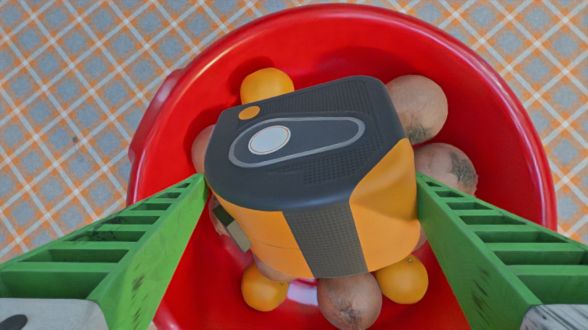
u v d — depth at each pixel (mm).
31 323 55
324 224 97
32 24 473
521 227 80
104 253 76
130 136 446
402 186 94
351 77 141
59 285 69
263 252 120
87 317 57
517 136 285
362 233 100
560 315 53
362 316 335
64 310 57
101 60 461
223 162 120
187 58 454
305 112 130
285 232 102
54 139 452
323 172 99
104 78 458
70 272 68
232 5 459
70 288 70
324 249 105
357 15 302
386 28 305
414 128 312
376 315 344
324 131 116
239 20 456
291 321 394
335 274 114
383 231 101
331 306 345
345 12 302
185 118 328
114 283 64
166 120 304
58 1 475
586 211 403
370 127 109
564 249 71
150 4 466
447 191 103
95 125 451
